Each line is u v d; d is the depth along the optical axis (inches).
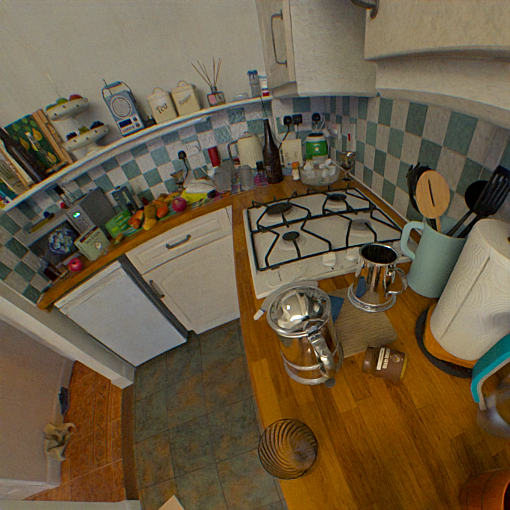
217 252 39.54
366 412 16.37
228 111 24.85
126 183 25.90
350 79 14.44
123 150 18.37
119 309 35.66
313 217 25.04
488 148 11.86
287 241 22.23
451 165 16.19
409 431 16.02
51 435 35.80
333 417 16.07
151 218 26.62
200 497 42.81
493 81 3.08
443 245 15.90
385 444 15.57
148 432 46.91
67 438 41.41
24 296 16.94
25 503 12.96
